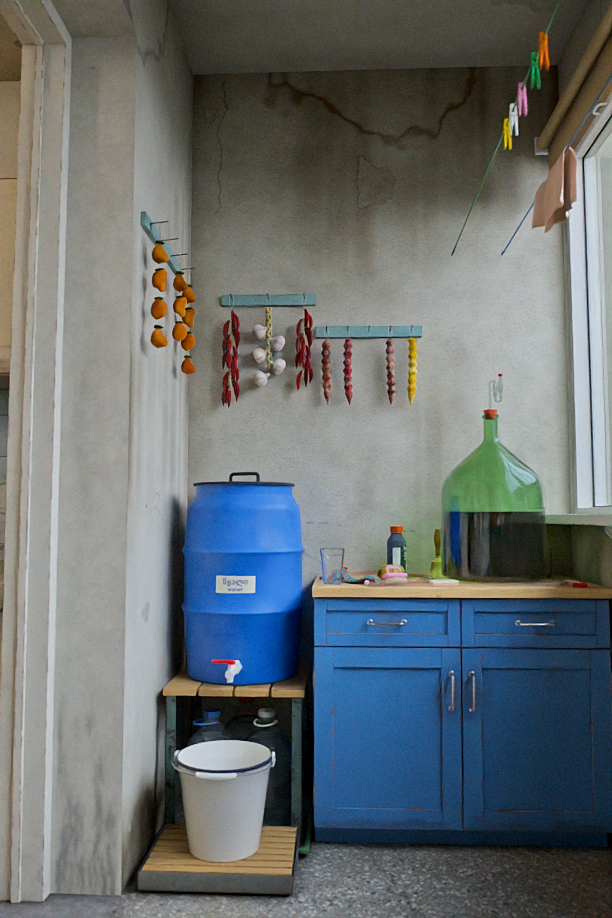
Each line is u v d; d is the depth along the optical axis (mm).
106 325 1937
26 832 1804
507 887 1867
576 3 2362
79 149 1979
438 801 2074
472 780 2066
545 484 2578
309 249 2684
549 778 2064
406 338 2642
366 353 2645
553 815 2049
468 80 2703
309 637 2578
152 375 2154
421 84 2711
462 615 2102
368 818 2073
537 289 2632
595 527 2316
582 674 2081
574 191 1876
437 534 2479
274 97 2735
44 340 1896
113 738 1855
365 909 1763
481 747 2072
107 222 1959
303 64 2694
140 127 2026
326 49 2606
